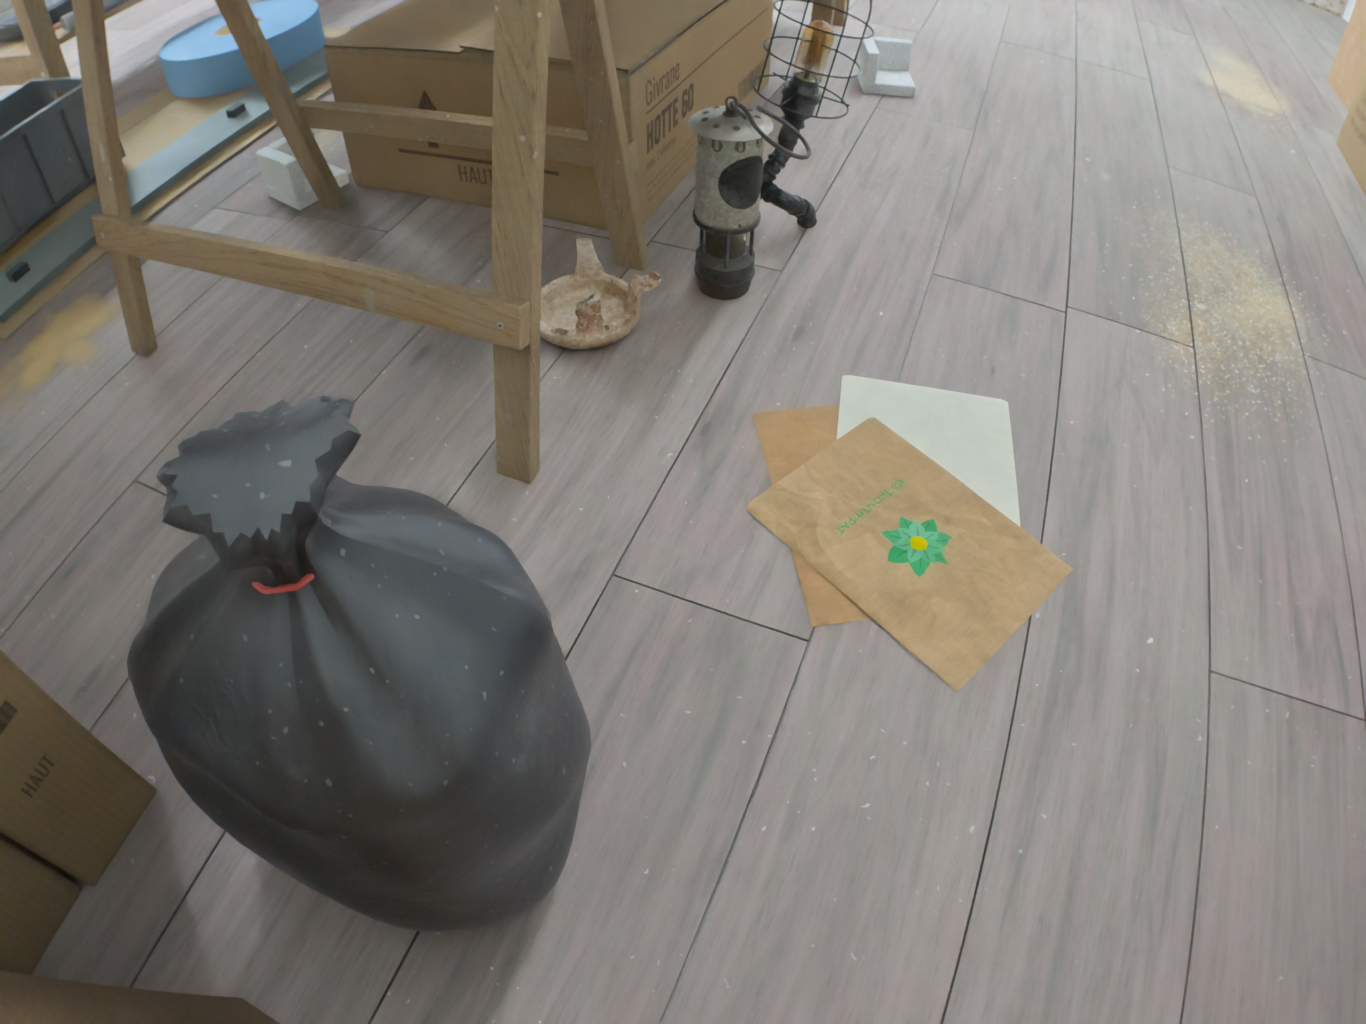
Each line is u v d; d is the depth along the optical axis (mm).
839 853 648
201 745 410
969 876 633
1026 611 798
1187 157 1513
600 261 1166
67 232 1250
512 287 769
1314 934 575
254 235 1237
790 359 1033
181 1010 443
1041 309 1121
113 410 973
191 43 1660
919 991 574
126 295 992
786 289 1128
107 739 682
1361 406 1024
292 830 441
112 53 2011
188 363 1031
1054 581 821
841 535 853
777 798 679
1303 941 572
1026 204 1317
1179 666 756
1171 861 631
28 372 1028
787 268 1161
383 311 817
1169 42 2062
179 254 885
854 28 1867
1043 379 1024
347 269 805
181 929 578
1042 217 1292
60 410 975
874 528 860
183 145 1447
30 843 514
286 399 981
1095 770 689
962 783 686
